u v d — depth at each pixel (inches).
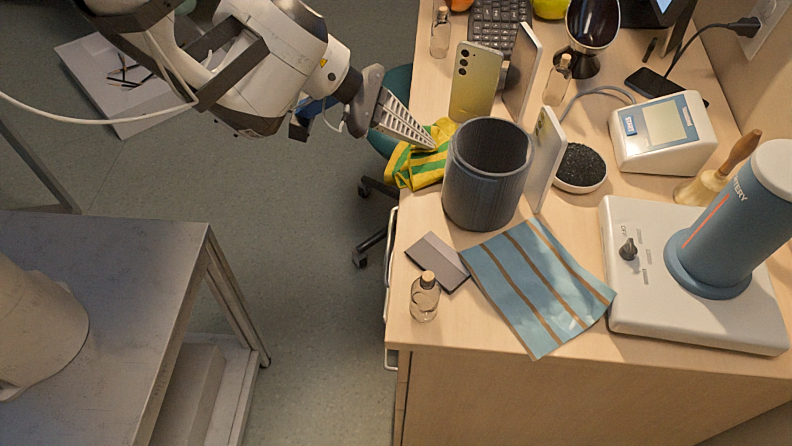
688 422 34.65
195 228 35.92
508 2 44.72
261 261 63.68
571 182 32.86
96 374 29.88
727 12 40.53
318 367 56.09
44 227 35.68
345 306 60.39
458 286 29.15
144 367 30.16
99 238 35.26
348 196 69.96
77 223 35.94
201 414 44.81
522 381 31.09
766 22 35.54
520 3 44.55
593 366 27.74
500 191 28.39
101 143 74.50
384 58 87.47
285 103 25.28
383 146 47.12
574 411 34.90
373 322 59.30
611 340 27.74
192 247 35.01
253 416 52.98
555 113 38.02
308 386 54.87
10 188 69.36
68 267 33.90
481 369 30.06
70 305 30.92
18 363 27.98
